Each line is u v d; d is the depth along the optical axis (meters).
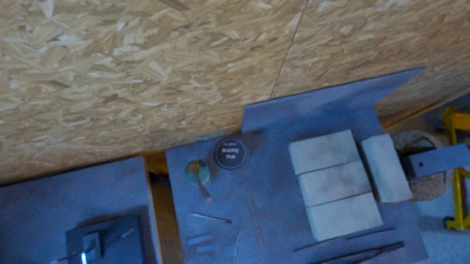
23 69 0.401
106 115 0.631
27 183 0.977
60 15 0.321
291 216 1.020
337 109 1.048
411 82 0.964
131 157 1.082
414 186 1.274
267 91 0.722
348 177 0.992
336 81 0.771
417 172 1.083
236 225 1.010
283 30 0.460
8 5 0.292
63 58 0.398
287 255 0.988
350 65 0.680
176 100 0.641
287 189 1.042
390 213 1.027
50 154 0.811
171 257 1.586
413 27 0.559
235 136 1.087
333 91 0.814
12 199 0.963
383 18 0.497
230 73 0.570
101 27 0.355
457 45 0.716
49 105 0.523
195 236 0.999
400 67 0.781
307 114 1.015
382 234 1.009
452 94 1.342
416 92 1.132
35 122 0.580
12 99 0.473
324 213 0.962
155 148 1.032
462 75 1.034
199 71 0.531
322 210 0.964
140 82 0.519
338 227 0.952
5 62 0.377
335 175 0.993
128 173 0.989
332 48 0.567
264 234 1.004
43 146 0.732
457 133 1.934
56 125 0.620
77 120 0.620
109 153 0.951
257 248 0.993
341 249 0.995
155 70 0.489
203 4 0.358
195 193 1.034
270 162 1.065
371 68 0.735
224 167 0.957
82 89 0.494
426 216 1.801
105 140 0.804
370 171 1.036
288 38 0.489
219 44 0.456
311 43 0.526
